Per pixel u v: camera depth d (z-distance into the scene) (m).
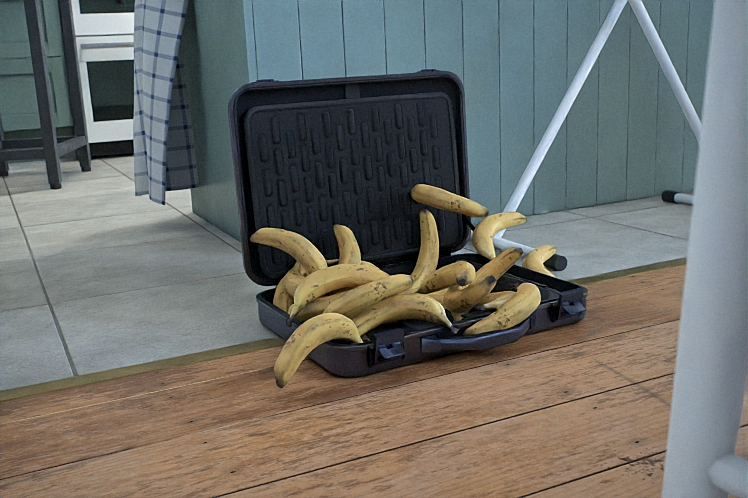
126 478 0.833
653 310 1.267
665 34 2.072
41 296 1.503
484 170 1.916
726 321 0.379
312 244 1.252
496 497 0.766
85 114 3.486
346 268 1.173
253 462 0.854
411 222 1.426
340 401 0.992
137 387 1.064
